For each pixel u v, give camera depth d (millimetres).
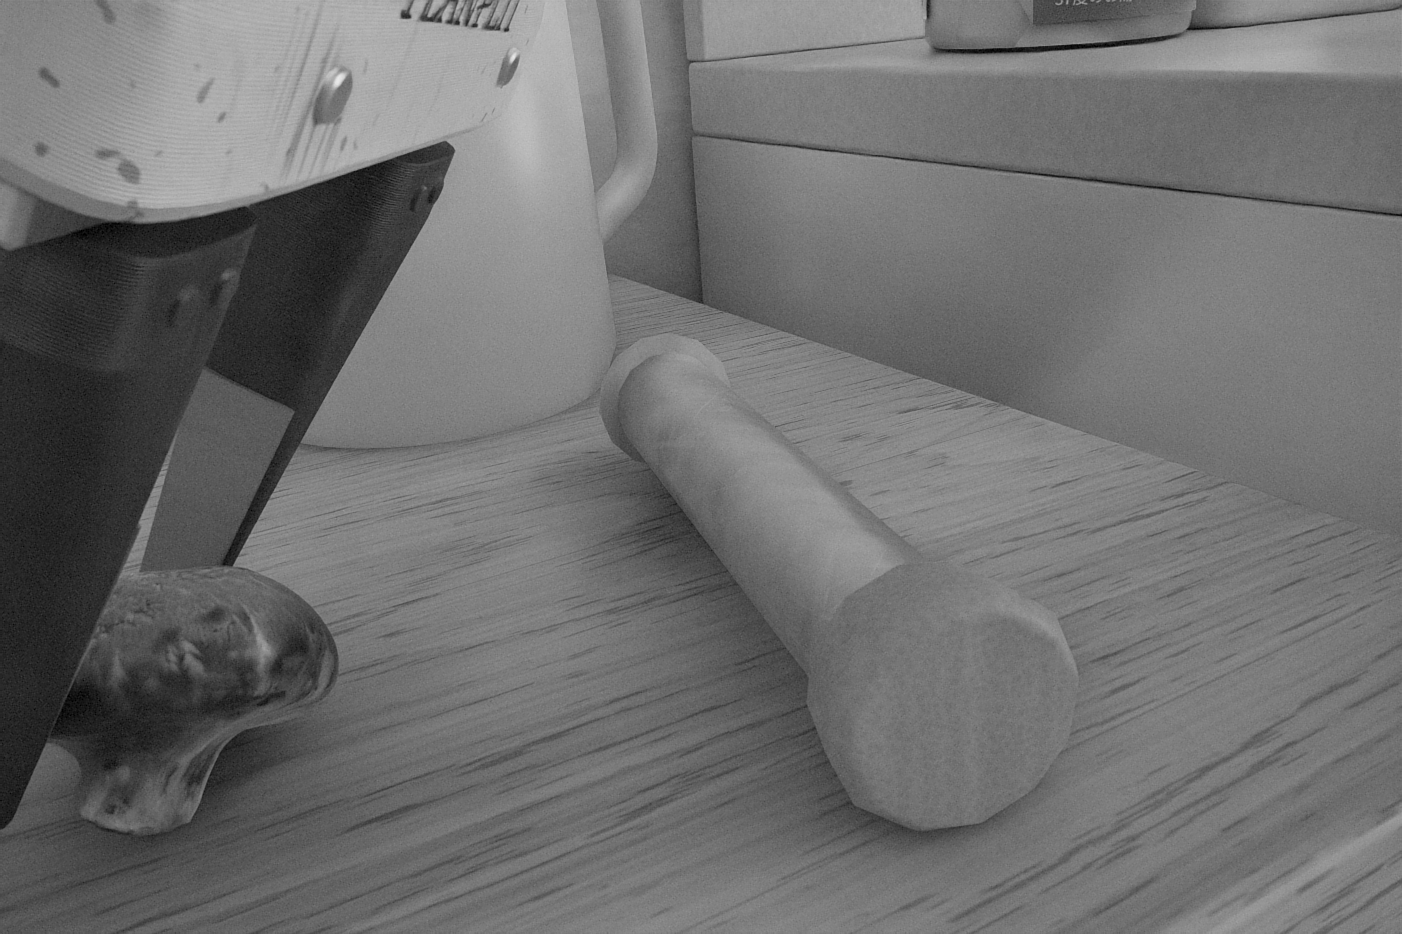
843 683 151
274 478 198
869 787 154
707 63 498
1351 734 177
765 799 173
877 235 427
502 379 323
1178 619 211
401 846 169
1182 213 315
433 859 166
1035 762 160
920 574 159
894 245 420
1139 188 326
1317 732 178
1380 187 269
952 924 148
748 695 199
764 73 462
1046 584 227
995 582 155
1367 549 231
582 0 487
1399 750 173
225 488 195
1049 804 167
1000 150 366
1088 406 360
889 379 349
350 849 169
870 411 325
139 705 159
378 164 176
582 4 487
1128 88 320
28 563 130
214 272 121
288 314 185
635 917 153
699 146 516
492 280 316
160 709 160
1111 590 223
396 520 278
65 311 108
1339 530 239
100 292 107
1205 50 361
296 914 158
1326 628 205
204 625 164
